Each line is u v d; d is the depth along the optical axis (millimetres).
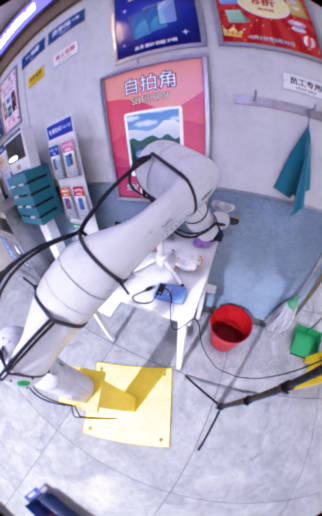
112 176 922
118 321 1329
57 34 289
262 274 907
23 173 815
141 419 744
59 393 281
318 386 677
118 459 531
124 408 621
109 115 673
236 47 276
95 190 1038
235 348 1072
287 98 349
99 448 578
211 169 193
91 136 792
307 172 470
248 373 912
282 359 929
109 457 536
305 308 1213
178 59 389
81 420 716
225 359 1020
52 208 1110
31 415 664
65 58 446
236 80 390
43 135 886
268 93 373
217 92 457
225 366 981
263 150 539
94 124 736
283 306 864
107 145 801
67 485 301
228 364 989
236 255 913
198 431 668
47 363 203
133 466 499
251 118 476
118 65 470
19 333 225
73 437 611
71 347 1140
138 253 205
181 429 690
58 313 181
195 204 212
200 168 184
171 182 192
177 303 554
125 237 186
